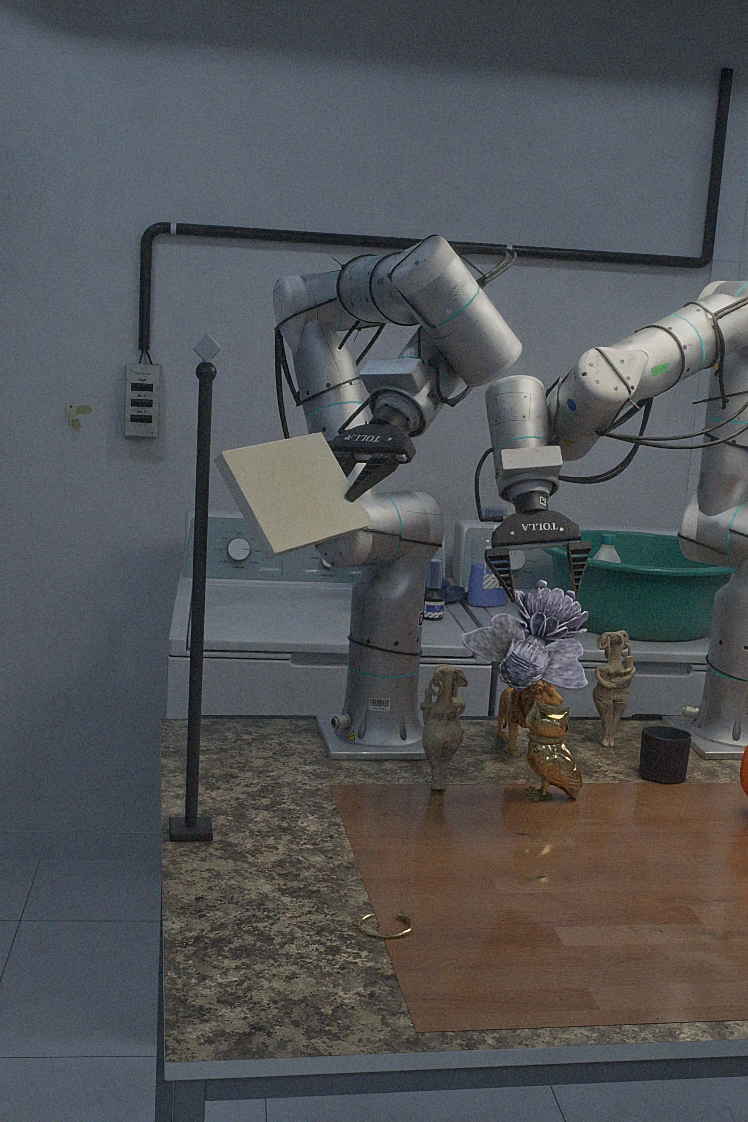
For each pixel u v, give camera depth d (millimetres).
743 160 3518
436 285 1789
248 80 3345
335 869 1731
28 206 3350
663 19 3427
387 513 2099
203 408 1692
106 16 3277
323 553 2120
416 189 3447
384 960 1500
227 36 3318
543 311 3551
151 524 3554
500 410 2071
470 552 3279
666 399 3640
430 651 2713
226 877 1688
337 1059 1306
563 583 2936
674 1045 1368
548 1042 1352
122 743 3672
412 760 2161
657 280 3568
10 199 3341
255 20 3317
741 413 2231
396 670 2165
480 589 3069
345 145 3405
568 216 3506
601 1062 1370
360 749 2158
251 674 2682
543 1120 2651
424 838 1847
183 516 3559
